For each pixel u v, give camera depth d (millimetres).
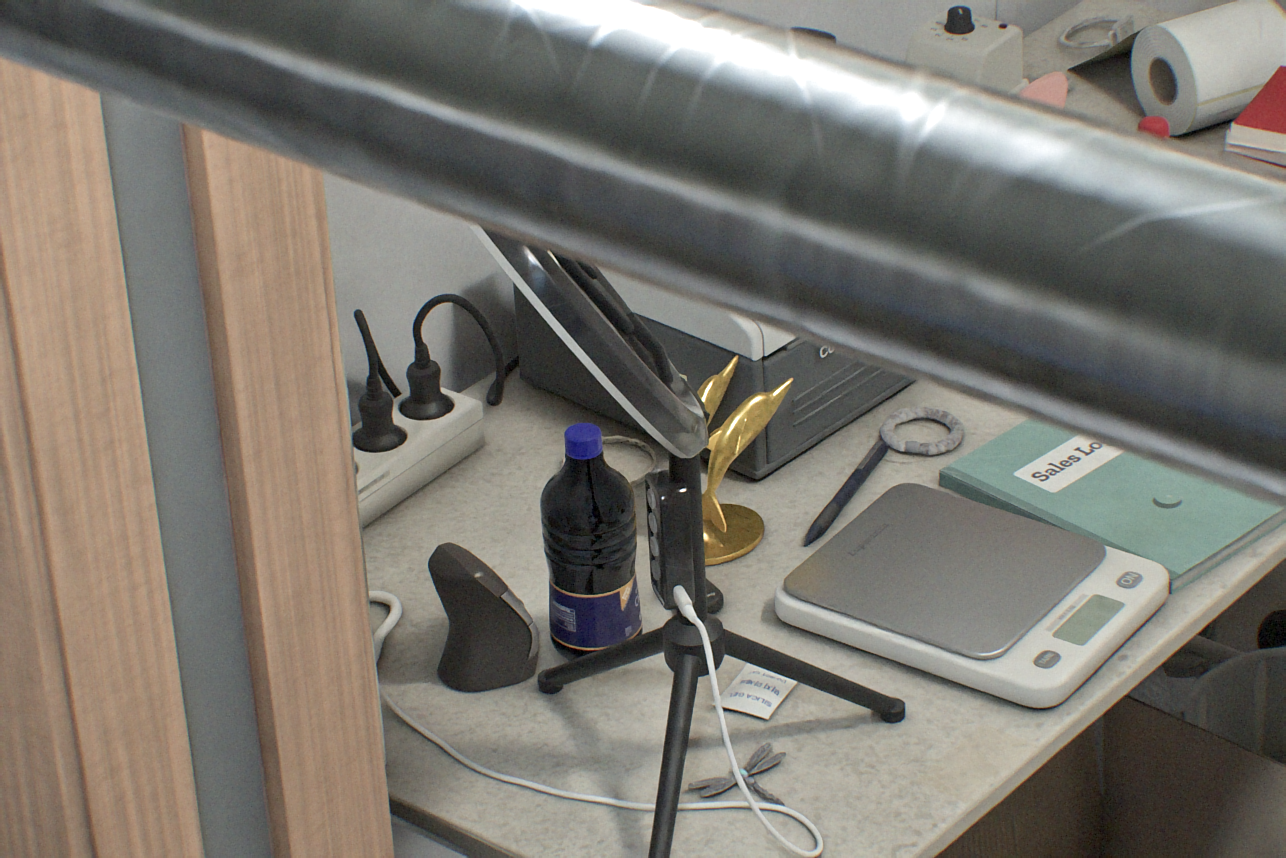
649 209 203
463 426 2668
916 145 194
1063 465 2613
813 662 2443
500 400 2707
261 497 1468
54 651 1407
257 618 1494
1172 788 3117
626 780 2342
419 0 213
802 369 2626
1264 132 2888
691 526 2248
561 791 2330
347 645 1539
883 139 195
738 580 2531
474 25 211
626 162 203
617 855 2277
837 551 2506
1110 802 3182
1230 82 3023
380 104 214
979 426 2687
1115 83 3155
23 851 1474
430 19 212
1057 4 3310
